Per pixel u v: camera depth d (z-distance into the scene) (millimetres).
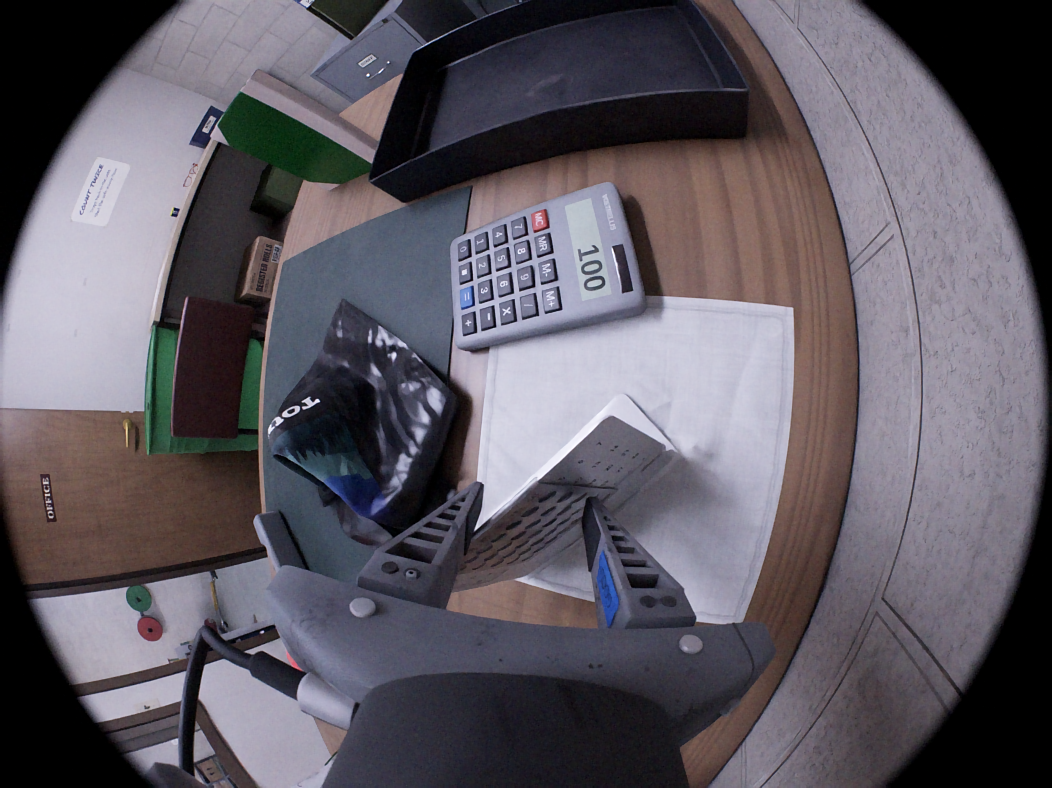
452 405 262
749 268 183
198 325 637
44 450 447
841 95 85
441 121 301
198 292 1363
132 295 957
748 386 185
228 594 2782
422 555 95
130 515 917
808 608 154
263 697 649
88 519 658
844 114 94
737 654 52
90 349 753
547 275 224
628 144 217
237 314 728
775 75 148
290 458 224
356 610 58
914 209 67
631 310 203
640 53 200
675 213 204
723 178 186
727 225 188
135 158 666
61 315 535
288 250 442
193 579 2933
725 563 186
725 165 184
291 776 393
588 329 232
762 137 167
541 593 244
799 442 169
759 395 182
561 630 63
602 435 120
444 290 286
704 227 196
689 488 200
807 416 167
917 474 84
